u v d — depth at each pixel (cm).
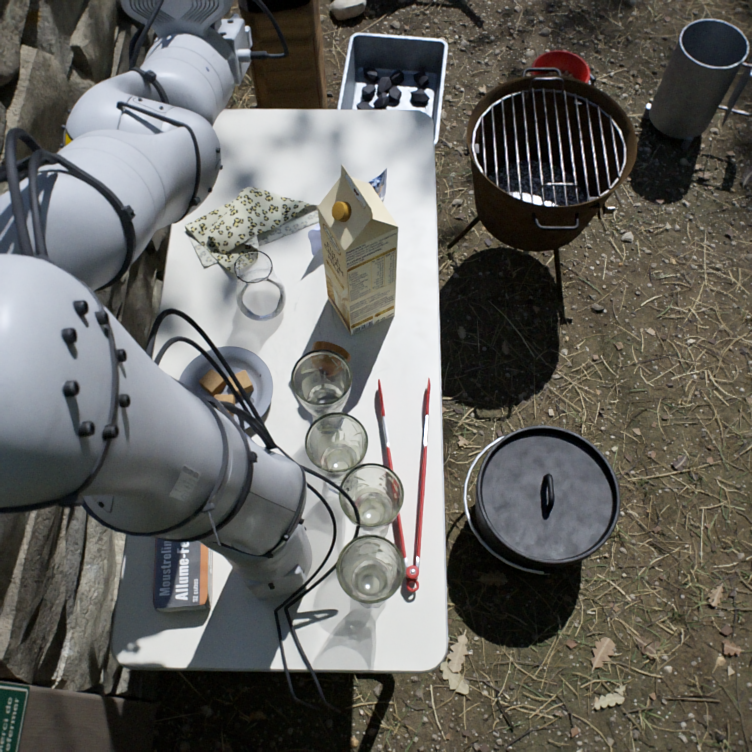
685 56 171.1
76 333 26.2
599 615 145.6
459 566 149.6
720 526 152.5
